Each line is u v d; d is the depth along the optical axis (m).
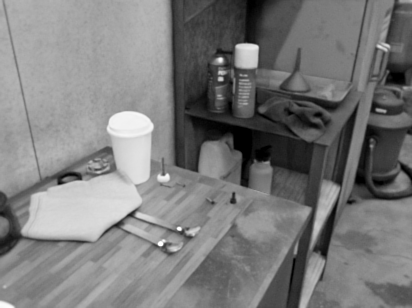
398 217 2.187
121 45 0.914
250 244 0.623
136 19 0.938
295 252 1.174
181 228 0.648
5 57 0.668
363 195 2.383
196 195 0.745
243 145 1.701
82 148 0.883
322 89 1.380
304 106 1.103
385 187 2.472
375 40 1.503
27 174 0.767
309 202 1.069
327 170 1.580
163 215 0.686
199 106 1.202
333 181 1.588
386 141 2.323
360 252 1.918
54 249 0.602
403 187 2.476
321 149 0.990
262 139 1.674
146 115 1.067
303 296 1.509
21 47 0.690
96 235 0.613
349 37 1.341
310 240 1.131
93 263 0.576
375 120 2.300
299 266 1.176
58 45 0.758
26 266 0.568
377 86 2.358
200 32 1.181
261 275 0.563
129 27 0.923
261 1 1.441
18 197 0.729
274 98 1.188
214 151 1.242
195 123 1.326
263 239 0.635
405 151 2.943
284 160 1.661
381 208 2.262
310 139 0.996
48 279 0.546
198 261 0.585
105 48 0.870
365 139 2.371
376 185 2.491
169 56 1.096
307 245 1.130
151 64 1.032
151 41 1.009
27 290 0.528
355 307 1.615
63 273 0.557
